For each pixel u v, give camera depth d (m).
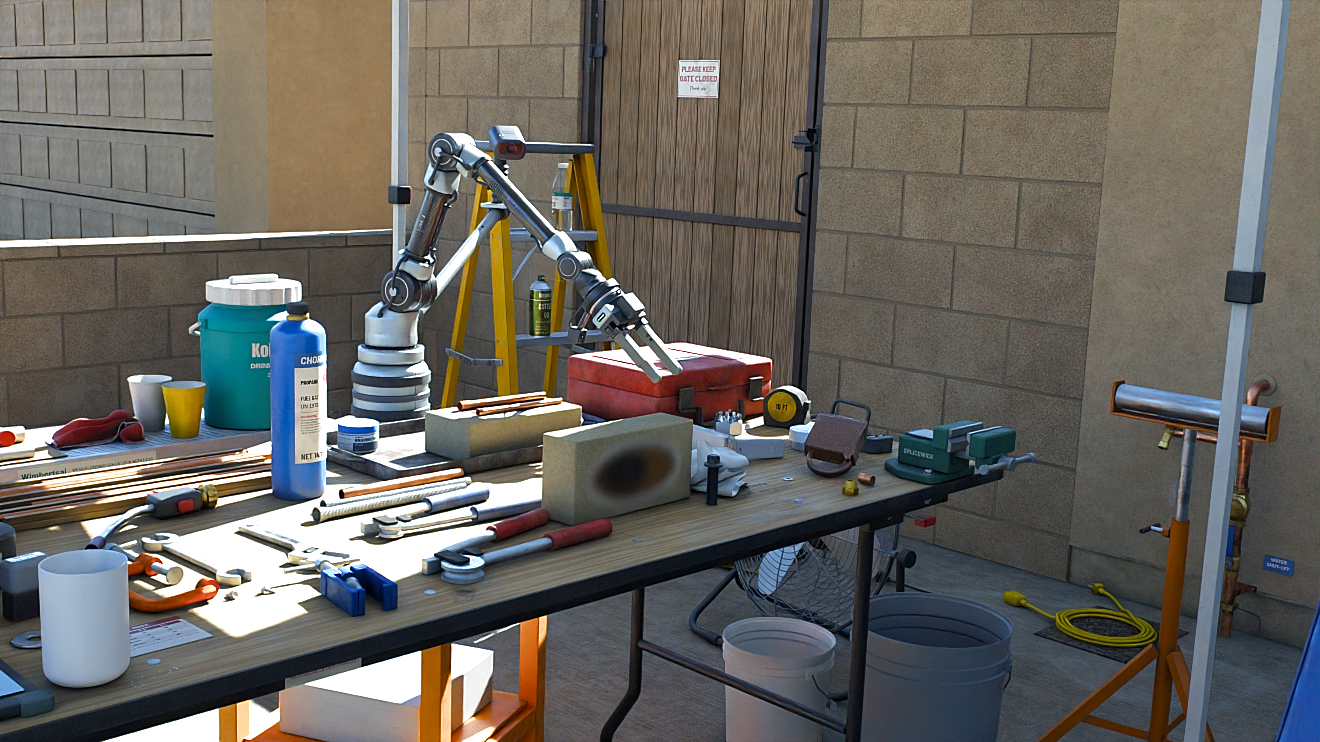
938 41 4.164
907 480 2.117
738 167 4.842
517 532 1.753
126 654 1.268
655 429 1.891
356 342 5.976
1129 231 3.790
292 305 1.851
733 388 2.486
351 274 5.905
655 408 2.362
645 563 1.668
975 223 4.133
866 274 4.436
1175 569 2.633
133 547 1.655
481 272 5.868
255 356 3.249
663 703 3.069
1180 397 2.595
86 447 3.076
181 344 5.413
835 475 2.109
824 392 4.603
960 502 4.265
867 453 2.285
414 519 1.814
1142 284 3.778
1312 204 3.442
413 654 2.637
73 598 1.222
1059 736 2.748
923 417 4.331
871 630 2.722
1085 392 3.929
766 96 4.721
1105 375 3.881
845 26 4.403
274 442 1.872
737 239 4.877
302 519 1.795
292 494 1.874
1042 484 4.057
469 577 1.576
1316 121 3.417
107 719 1.213
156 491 1.801
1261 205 2.174
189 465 1.966
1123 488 3.874
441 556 1.599
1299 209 3.466
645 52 5.114
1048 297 3.984
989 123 4.067
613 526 1.817
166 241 5.306
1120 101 3.773
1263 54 2.145
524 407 2.195
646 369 2.202
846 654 3.399
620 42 5.203
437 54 5.942
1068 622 3.605
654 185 5.148
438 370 6.156
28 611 1.410
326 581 1.502
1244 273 2.191
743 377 2.501
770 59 4.694
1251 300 2.188
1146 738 2.712
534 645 2.669
